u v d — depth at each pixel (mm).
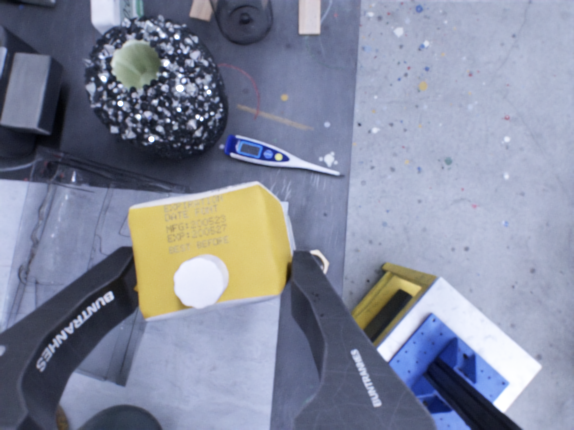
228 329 315
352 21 347
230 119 340
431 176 1228
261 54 346
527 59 1263
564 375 1142
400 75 1273
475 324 717
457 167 1229
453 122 1247
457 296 725
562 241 1189
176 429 307
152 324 318
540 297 1171
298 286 126
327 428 82
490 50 1272
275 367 313
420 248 1202
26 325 107
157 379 312
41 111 297
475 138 1238
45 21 358
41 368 100
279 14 350
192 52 243
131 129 244
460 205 1214
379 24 1297
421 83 1266
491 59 1268
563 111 1238
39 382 99
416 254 1201
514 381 703
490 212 1208
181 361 313
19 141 318
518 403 1137
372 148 1247
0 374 92
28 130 301
